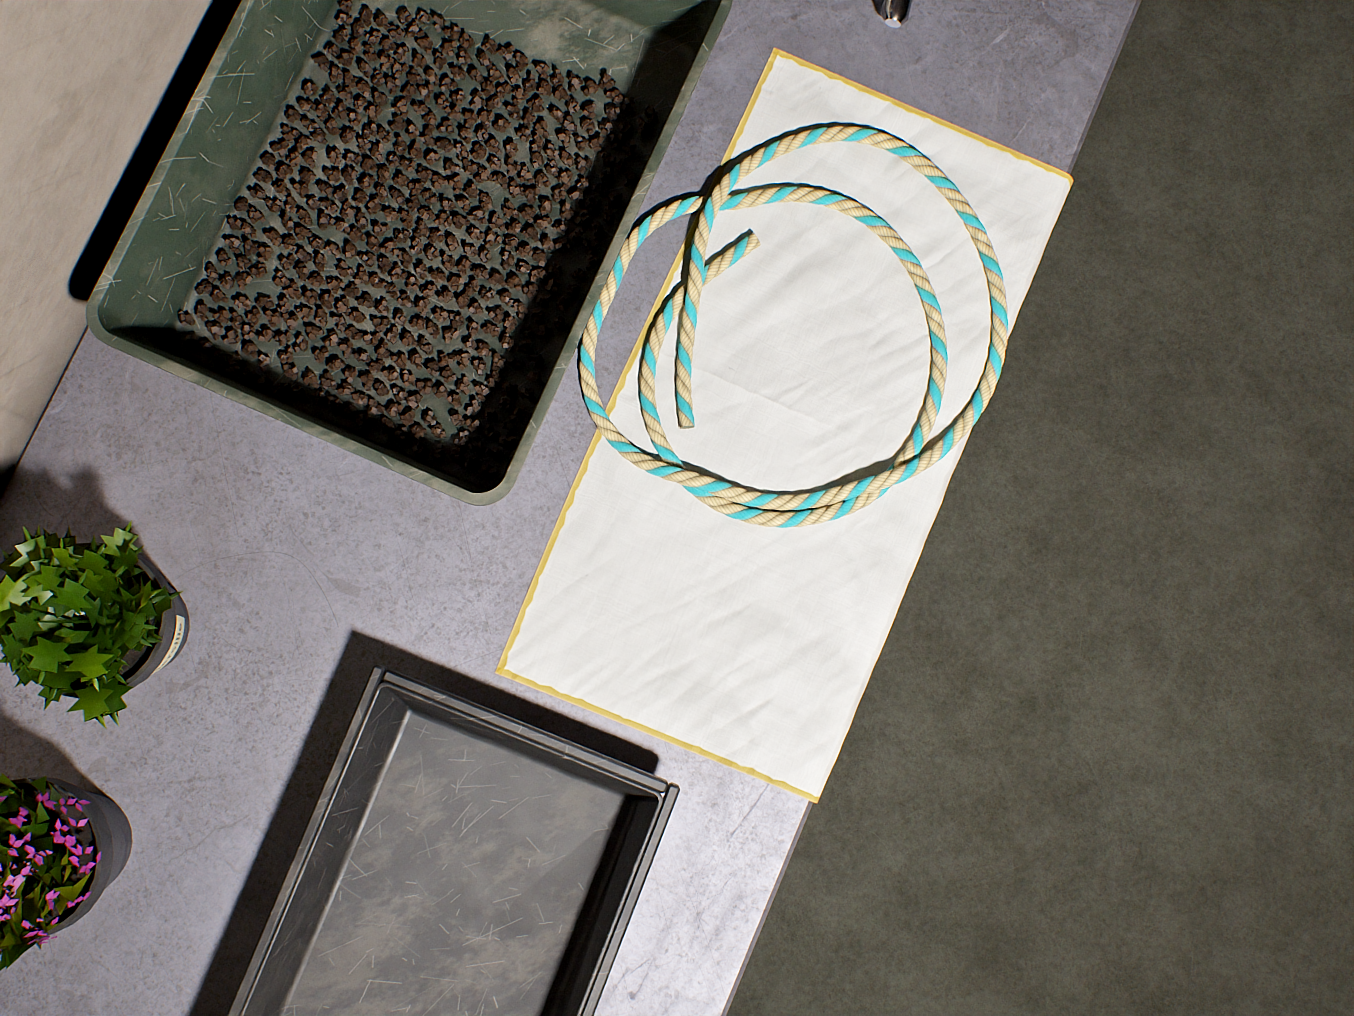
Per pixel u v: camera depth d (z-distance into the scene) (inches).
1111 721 67.87
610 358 36.06
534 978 33.68
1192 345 70.64
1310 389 70.44
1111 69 37.57
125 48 32.45
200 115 33.26
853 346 36.20
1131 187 71.77
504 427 35.31
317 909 33.45
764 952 66.00
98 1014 33.52
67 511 35.22
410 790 34.26
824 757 34.66
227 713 34.59
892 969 66.01
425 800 34.23
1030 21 37.61
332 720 34.61
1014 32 37.56
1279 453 69.93
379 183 36.45
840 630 35.14
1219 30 73.10
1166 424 70.03
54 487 35.30
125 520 35.22
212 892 33.97
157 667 31.95
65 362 35.81
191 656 34.77
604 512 35.46
